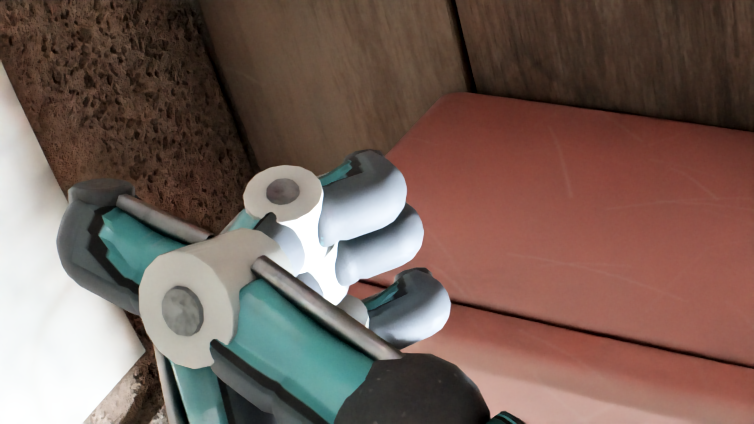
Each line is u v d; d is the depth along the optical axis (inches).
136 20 16.26
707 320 11.64
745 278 12.15
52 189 14.76
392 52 16.32
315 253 4.72
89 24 15.31
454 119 15.39
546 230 13.12
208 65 18.09
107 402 16.68
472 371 11.55
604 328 11.70
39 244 14.64
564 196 13.66
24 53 14.17
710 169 13.91
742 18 13.70
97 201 3.60
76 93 15.28
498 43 15.44
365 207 4.72
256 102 18.25
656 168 14.01
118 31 15.92
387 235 5.16
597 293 12.13
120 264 3.57
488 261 12.72
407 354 3.55
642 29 14.38
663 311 11.81
